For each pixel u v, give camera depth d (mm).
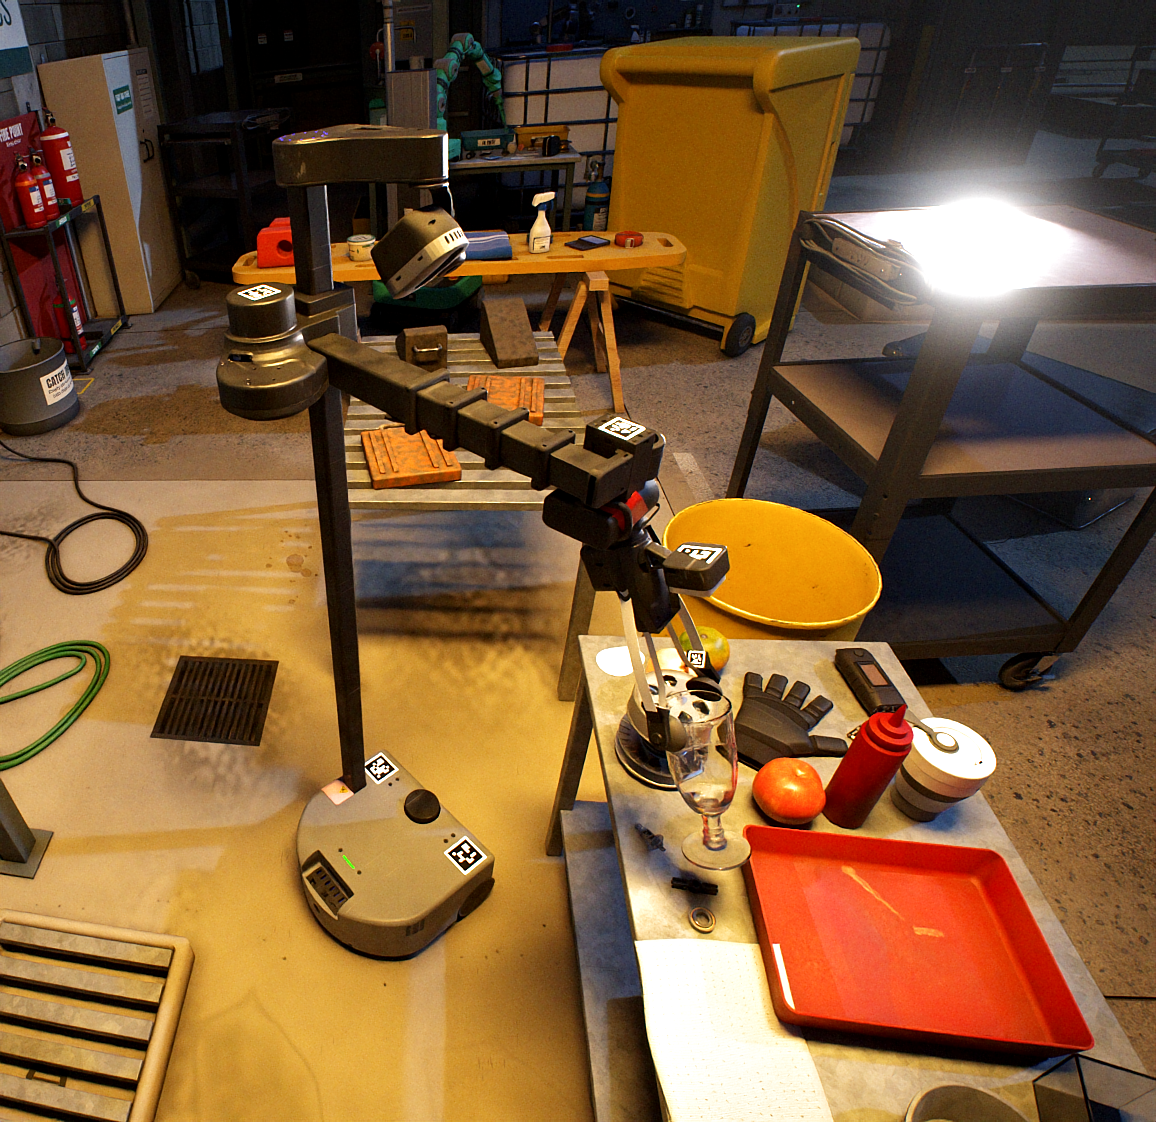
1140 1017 1100
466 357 2155
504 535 2440
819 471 2524
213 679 2060
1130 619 1797
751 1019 720
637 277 3569
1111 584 1456
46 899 1573
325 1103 1205
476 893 1413
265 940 1452
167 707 2000
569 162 3900
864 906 791
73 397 3550
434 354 2049
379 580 2328
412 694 1937
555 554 2330
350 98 8891
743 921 806
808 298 3814
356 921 1322
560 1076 1193
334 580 1201
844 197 5403
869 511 1422
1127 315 3224
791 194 3022
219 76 7473
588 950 1202
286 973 1395
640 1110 1005
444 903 1335
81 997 1384
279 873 1570
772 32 6058
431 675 1983
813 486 2457
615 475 623
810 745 959
